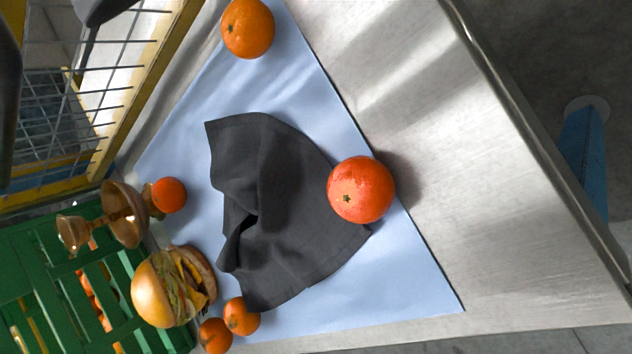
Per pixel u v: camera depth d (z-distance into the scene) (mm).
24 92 1148
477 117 250
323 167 345
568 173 253
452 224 285
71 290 584
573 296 245
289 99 350
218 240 507
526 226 251
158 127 524
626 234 801
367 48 286
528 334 1004
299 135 352
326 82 317
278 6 326
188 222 546
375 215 282
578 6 740
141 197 541
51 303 558
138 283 490
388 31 271
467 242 281
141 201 536
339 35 298
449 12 247
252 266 440
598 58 744
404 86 276
